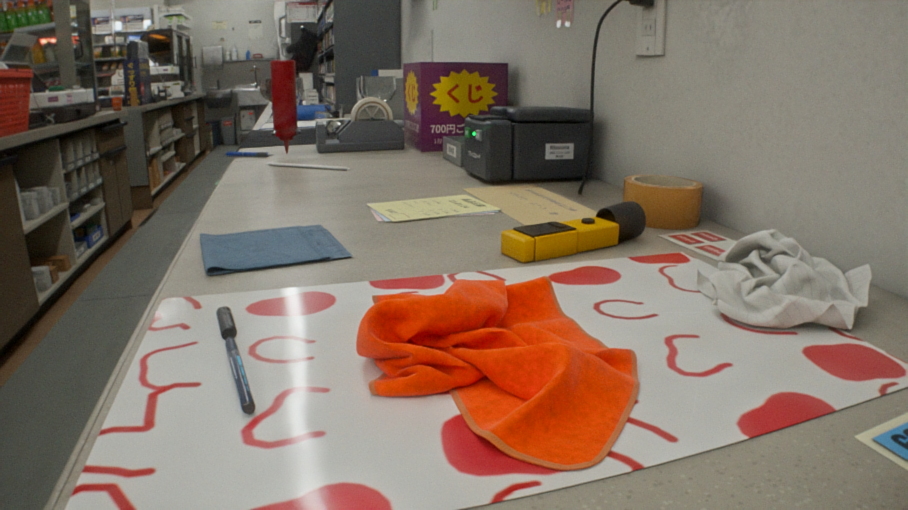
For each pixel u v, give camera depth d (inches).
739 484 9.87
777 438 11.17
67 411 64.04
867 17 19.01
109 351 79.95
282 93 49.51
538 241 22.25
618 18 35.76
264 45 329.66
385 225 27.55
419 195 34.22
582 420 11.89
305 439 11.25
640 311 17.70
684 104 30.55
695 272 21.24
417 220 28.50
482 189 35.89
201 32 316.61
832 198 21.74
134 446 10.60
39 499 49.08
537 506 9.57
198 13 312.96
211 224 27.67
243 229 26.77
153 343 15.03
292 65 49.42
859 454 10.41
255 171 42.92
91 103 113.86
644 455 10.81
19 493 49.56
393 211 29.78
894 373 13.41
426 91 50.02
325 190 35.65
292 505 9.37
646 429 11.66
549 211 30.43
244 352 14.77
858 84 19.85
